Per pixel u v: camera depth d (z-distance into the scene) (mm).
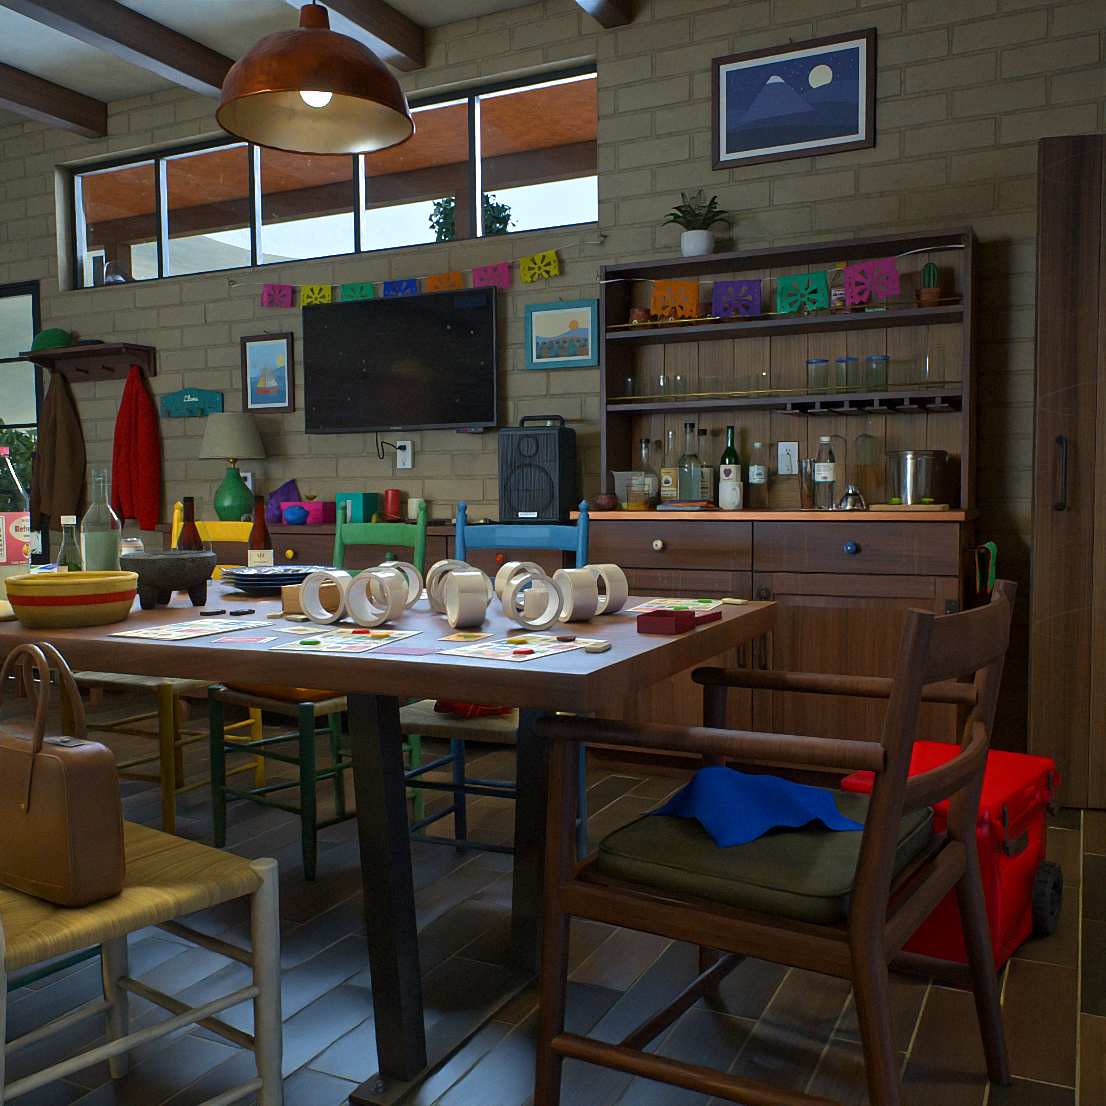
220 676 1639
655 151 4043
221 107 1970
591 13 3961
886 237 3453
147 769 3893
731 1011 2051
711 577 3545
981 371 3589
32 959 1313
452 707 2567
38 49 4623
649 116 4047
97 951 2035
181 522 3592
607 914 1580
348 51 1947
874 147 3697
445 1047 1909
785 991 2131
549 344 4275
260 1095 1579
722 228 3948
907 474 3479
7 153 5594
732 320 3769
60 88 5025
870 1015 1373
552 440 3959
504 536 2918
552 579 1802
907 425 3687
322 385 4692
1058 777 2428
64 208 5506
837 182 3759
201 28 4429
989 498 3605
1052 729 3296
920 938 2190
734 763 3613
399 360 4508
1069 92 3426
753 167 3884
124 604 1960
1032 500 3287
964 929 1799
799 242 3828
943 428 3637
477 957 2299
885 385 3488
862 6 3687
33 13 3918
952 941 2149
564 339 4245
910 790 1394
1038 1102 1740
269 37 1963
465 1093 1780
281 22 4380
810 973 2209
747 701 3516
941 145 3602
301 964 2274
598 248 4169
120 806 1462
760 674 1982
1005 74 3503
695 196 3987
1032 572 3286
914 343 3661
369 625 1868
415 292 4510
